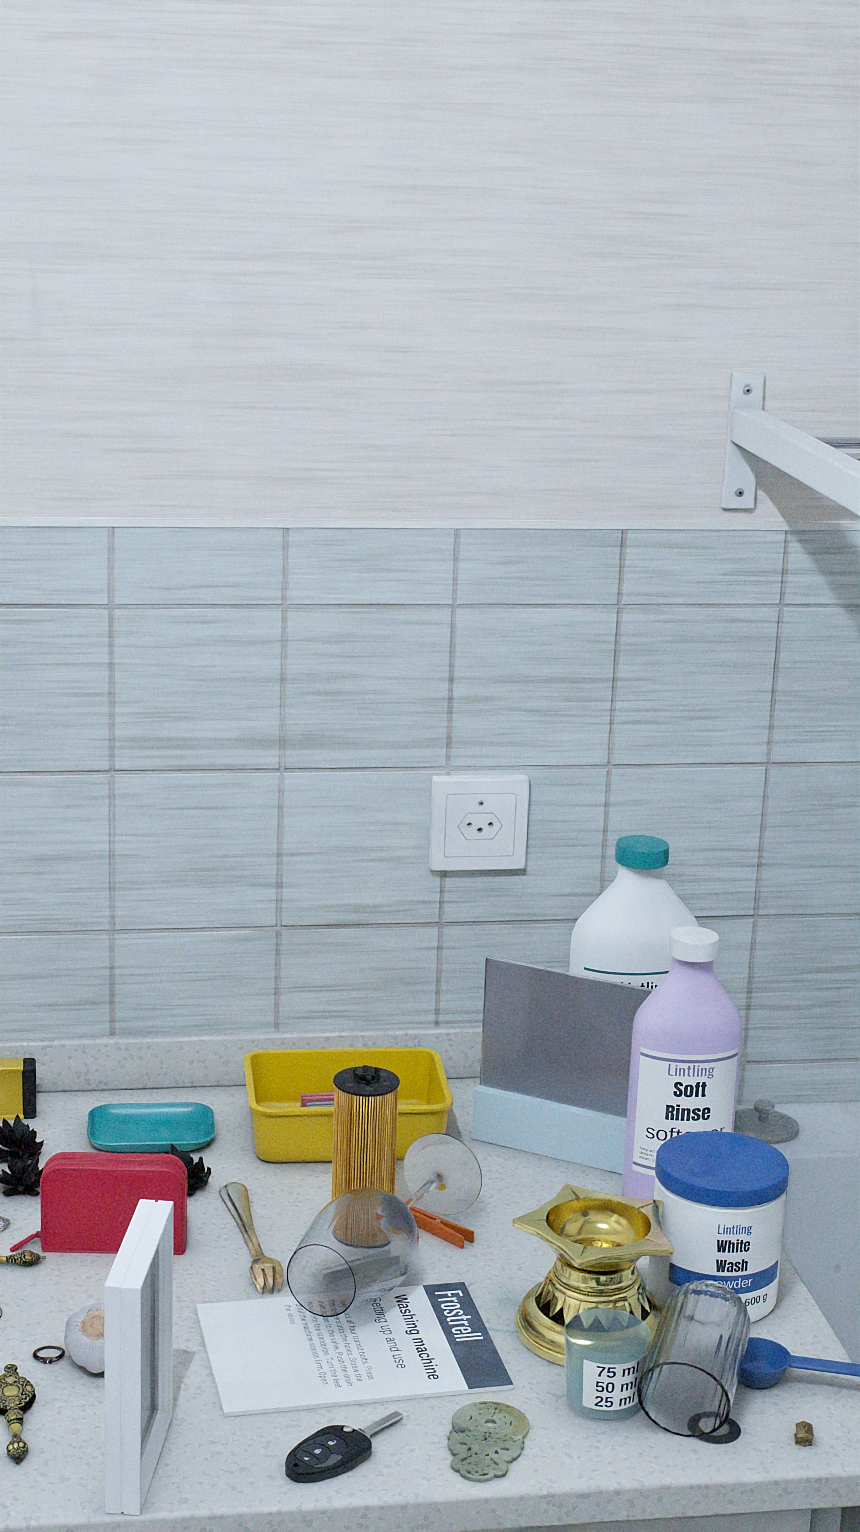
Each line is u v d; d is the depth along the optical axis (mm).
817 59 1960
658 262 1990
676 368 2020
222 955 2114
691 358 2019
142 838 2069
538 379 2004
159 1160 1835
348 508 2011
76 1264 1822
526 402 2008
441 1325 1747
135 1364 1482
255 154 1911
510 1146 2041
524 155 1945
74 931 2085
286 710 2055
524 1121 2029
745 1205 1736
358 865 2109
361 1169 1844
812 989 2220
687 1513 1581
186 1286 1796
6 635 1996
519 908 2147
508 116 1934
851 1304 2181
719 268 2000
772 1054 2234
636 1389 1637
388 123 1920
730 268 2001
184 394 1960
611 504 2047
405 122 1922
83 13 1858
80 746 2035
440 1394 1662
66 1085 2115
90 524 1977
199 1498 1536
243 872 2094
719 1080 1897
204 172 1909
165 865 2080
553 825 2128
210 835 2078
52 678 2013
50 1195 1823
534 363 1999
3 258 1904
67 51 1864
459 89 1921
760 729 2132
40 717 2022
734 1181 1746
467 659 2067
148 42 1872
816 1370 1682
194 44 1878
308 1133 1987
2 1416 1618
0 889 2062
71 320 1927
